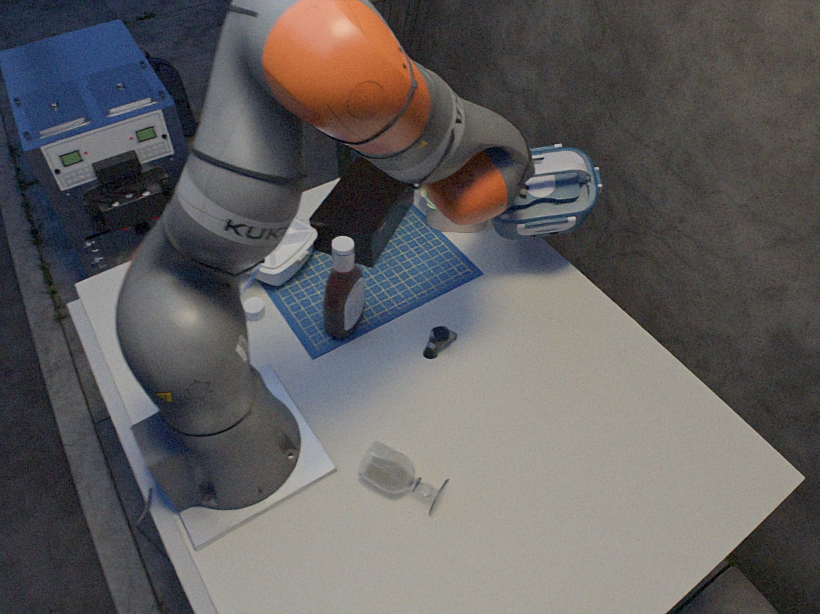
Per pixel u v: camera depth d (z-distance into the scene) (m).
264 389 0.952
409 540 1.009
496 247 1.464
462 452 1.116
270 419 0.983
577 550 1.006
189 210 0.646
